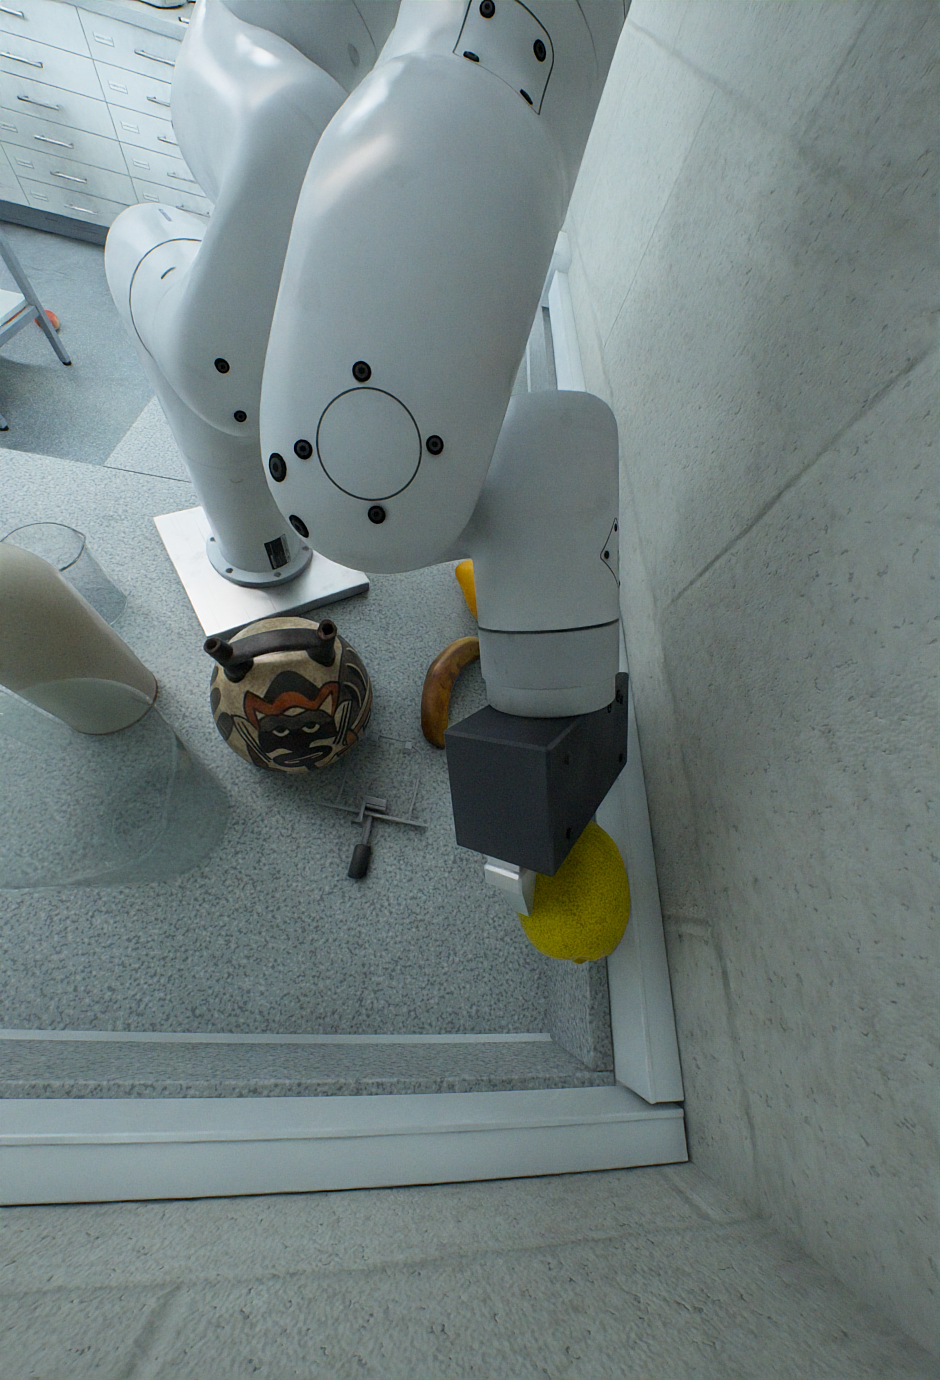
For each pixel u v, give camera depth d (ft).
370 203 0.355
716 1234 0.592
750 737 0.795
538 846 0.640
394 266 0.366
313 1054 1.062
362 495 0.417
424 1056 1.092
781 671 0.748
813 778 0.662
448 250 0.369
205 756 1.429
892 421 0.610
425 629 1.858
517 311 0.406
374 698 1.662
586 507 0.602
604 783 0.834
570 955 0.774
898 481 0.592
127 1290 0.463
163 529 1.721
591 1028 1.072
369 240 0.360
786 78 0.910
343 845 1.404
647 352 1.415
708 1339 0.439
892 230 0.639
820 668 0.676
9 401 5.563
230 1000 1.159
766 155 0.946
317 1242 0.550
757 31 1.033
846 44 0.761
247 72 0.658
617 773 0.913
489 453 0.451
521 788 0.627
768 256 0.903
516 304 0.403
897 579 0.579
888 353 0.626
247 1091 0.877
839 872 0.601
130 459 1.919
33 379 5.832
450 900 1.402
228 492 1.352
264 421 0.412
